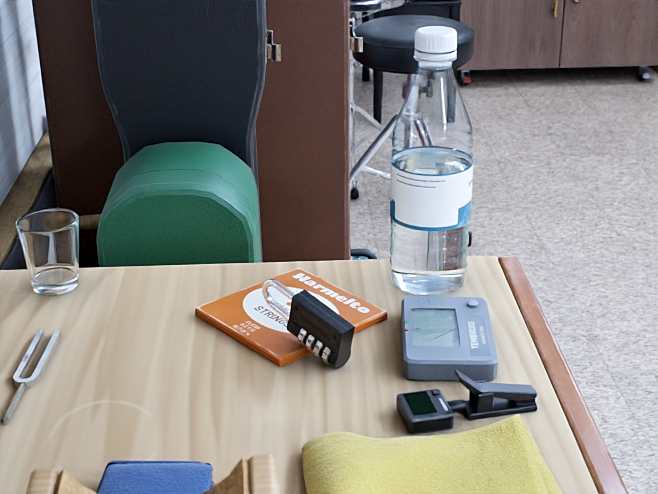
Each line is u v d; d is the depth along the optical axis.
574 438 0.699
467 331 0.792
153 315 0.856
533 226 3.123
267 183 1.412
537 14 4.251
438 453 0.671
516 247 2.995
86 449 0.693
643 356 2.458
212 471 0.671
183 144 1.139
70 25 1.315
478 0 4.218
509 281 0.904
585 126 3.927
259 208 1.373
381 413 0.727
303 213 1.432
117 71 1.154
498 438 0.681
